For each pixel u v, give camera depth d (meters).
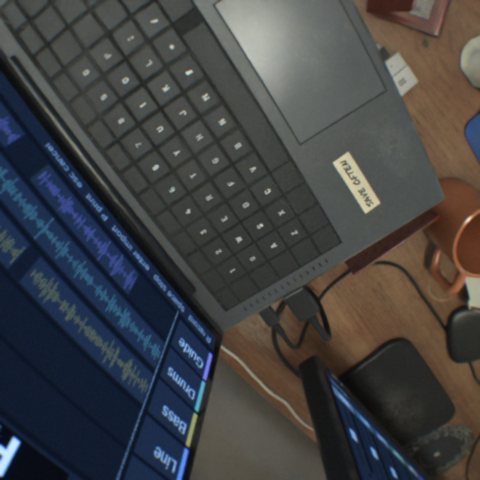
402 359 0.559
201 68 0.272
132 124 0.283
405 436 0.632
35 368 0.191
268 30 0.265
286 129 0.293
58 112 0.276
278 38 0.267
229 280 0.339
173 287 0.322
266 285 0.343
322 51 0.272
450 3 0.385
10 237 0.210
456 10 0.388
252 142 0.295
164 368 0.274
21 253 0.212
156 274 0.310
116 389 0.231
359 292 0.521
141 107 0.279
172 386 0.273
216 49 0.267
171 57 0.267
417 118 0.435
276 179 0.307
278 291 0.347
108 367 0.233
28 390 0.183
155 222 0.315
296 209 0.318
